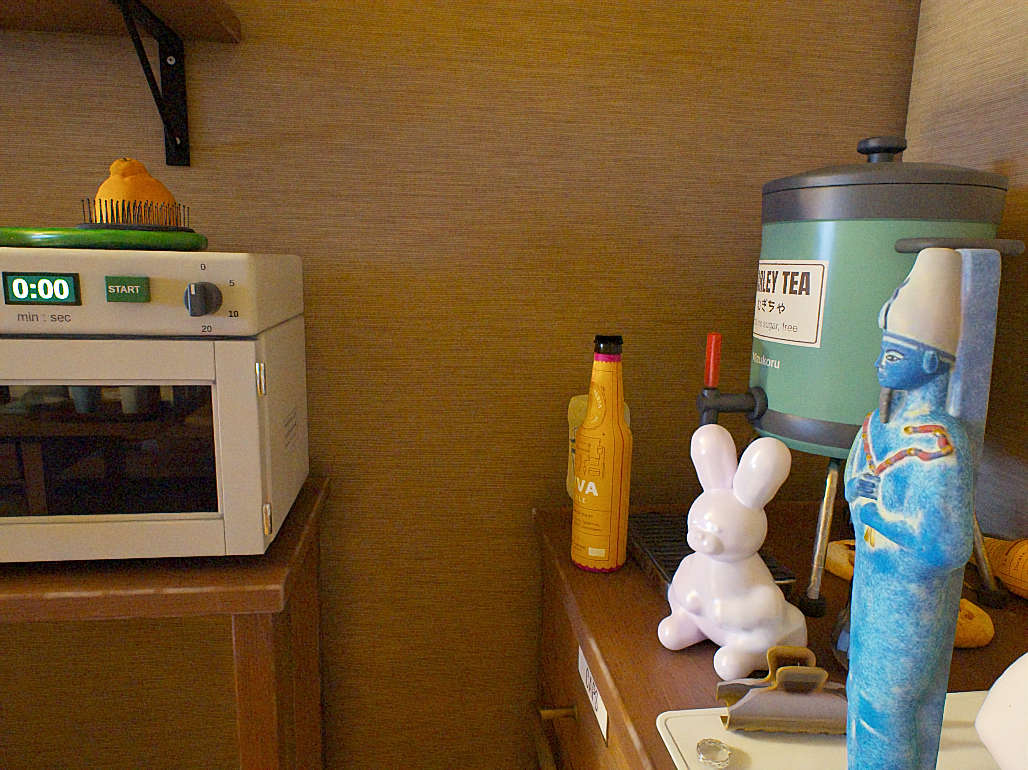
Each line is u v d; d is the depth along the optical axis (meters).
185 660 0.840
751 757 0.416
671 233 0.822
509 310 0.814
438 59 0.753
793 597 0.624
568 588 0.634
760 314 0.667
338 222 0.771
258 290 0.532
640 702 0.469
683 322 0.844
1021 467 0.675
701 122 0.803
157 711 0.848
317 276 0.778
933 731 0.290
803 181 0.597
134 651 0.830
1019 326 0.677
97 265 0.503
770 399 0.650
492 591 0.876
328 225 0.770
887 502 0.274
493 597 0.878
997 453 0.703
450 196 0.781
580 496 0.660
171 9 0.626
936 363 0.264
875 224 0.565
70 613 0.521
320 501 0.737
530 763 0.929
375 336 0.799
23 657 0.814
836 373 0.596
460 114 0.767
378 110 0.755
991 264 0.261
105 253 0.504
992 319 0.262
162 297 0.513
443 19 0.747
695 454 0.515
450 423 0.829
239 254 0.518
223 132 0.739
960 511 0.250
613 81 0.781
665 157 0.805
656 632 0.559
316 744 0.829
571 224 0.805
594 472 0.646
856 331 0.583
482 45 0.757
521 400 0.836
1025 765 0.203
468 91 0.763
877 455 0.282
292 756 0.882
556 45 0.766
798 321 0.615
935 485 0.252
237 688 0.562
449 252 0.792
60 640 0.816
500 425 0.838
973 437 0.268
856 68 0.815
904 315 0.265
